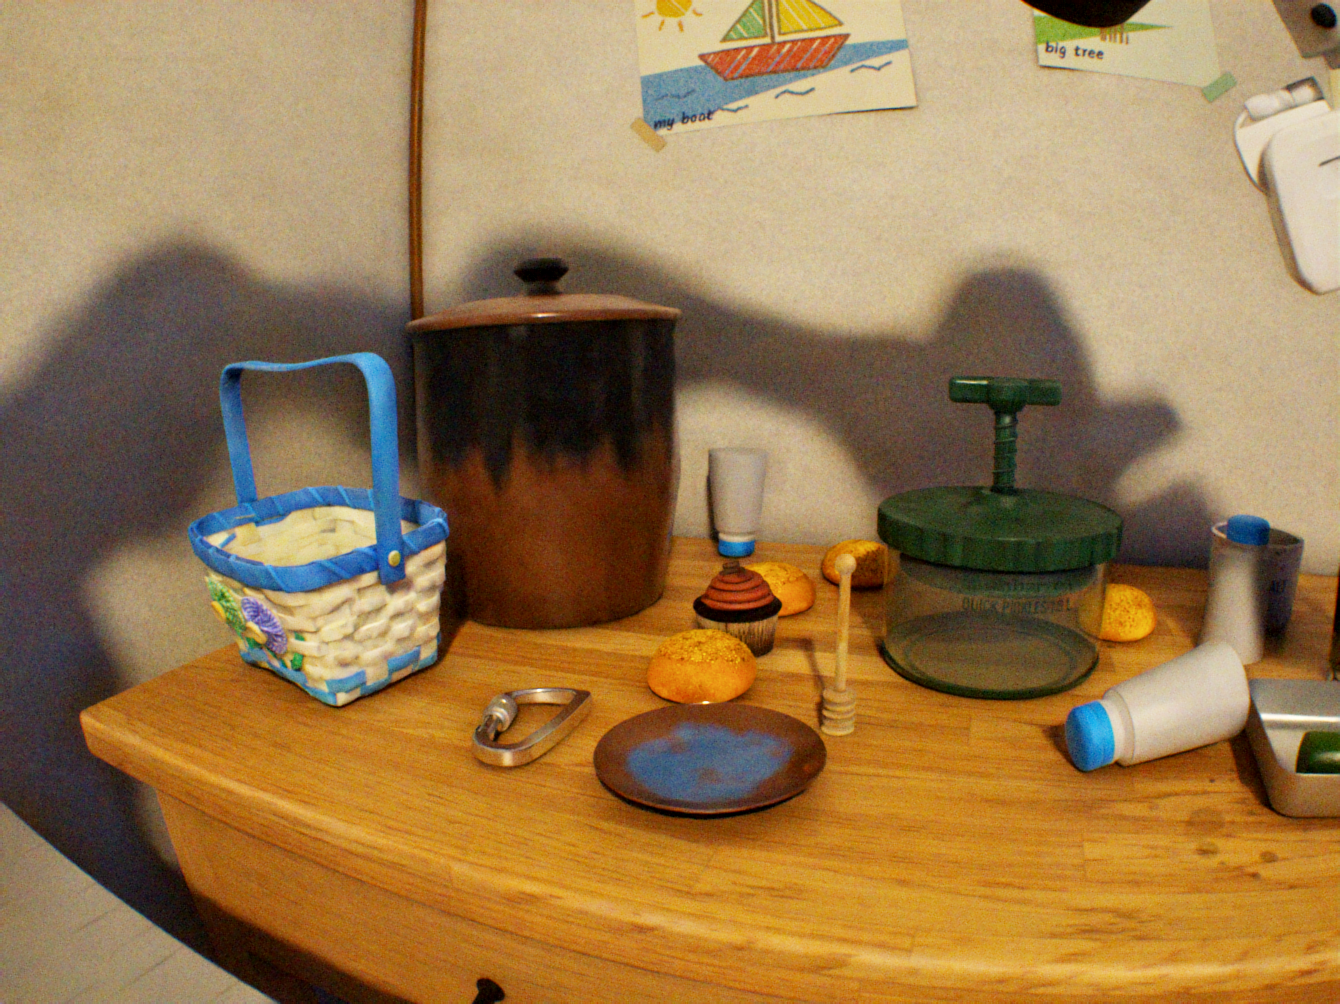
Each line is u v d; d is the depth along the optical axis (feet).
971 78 2.517
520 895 1.169
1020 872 1.113
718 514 2.911
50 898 0.896
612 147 3.054
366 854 1.285
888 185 2.725
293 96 2.639
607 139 3.054
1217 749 1.366
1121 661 1.852
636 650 2.115
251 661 1.926
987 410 2.775
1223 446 2.464
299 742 1.595
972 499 1.986
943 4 2.475
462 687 1.897
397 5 3.068
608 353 2.109
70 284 1.910
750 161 2.881
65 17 1.613
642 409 2.203
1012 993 0.914
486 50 3.146
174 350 2.339
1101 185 2.440
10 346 1.738
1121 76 2.303
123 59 1.883
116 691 2.167
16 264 1.709
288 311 2.815
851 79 2.670
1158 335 2.483
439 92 3.267
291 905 1.576
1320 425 2.288
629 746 1.529
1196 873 1.013
